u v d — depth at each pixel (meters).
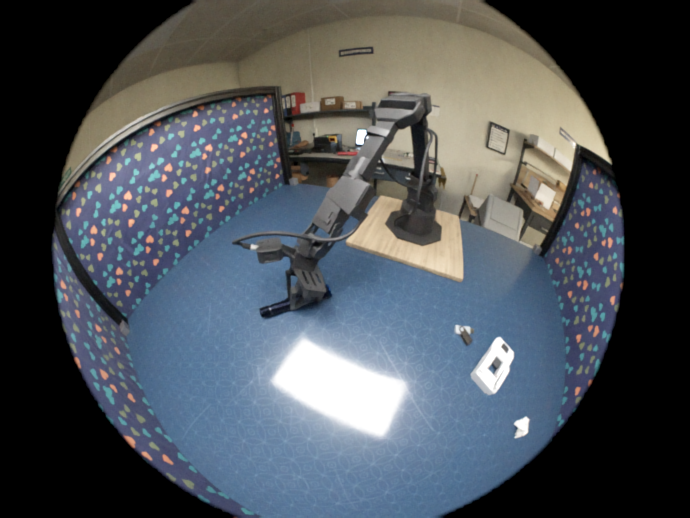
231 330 0.352
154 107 0.806
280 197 0.864
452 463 0.092
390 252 0.509
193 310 0.382
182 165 0.439
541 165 0.888
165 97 0.866
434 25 0.500
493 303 0.358
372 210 0.688
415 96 0.254
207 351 0.301
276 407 0.231
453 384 0.237
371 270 0.484
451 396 0.218
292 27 0.865
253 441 0.164
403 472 0.110
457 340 0.309
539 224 0.904
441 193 1.854
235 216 0.756
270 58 1.384
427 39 0.702
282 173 0.951
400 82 1.236
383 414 0.219
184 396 0.196
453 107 1.167
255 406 0.226
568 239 0.264
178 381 0.220
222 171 0.615
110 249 0.229
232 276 0.481
